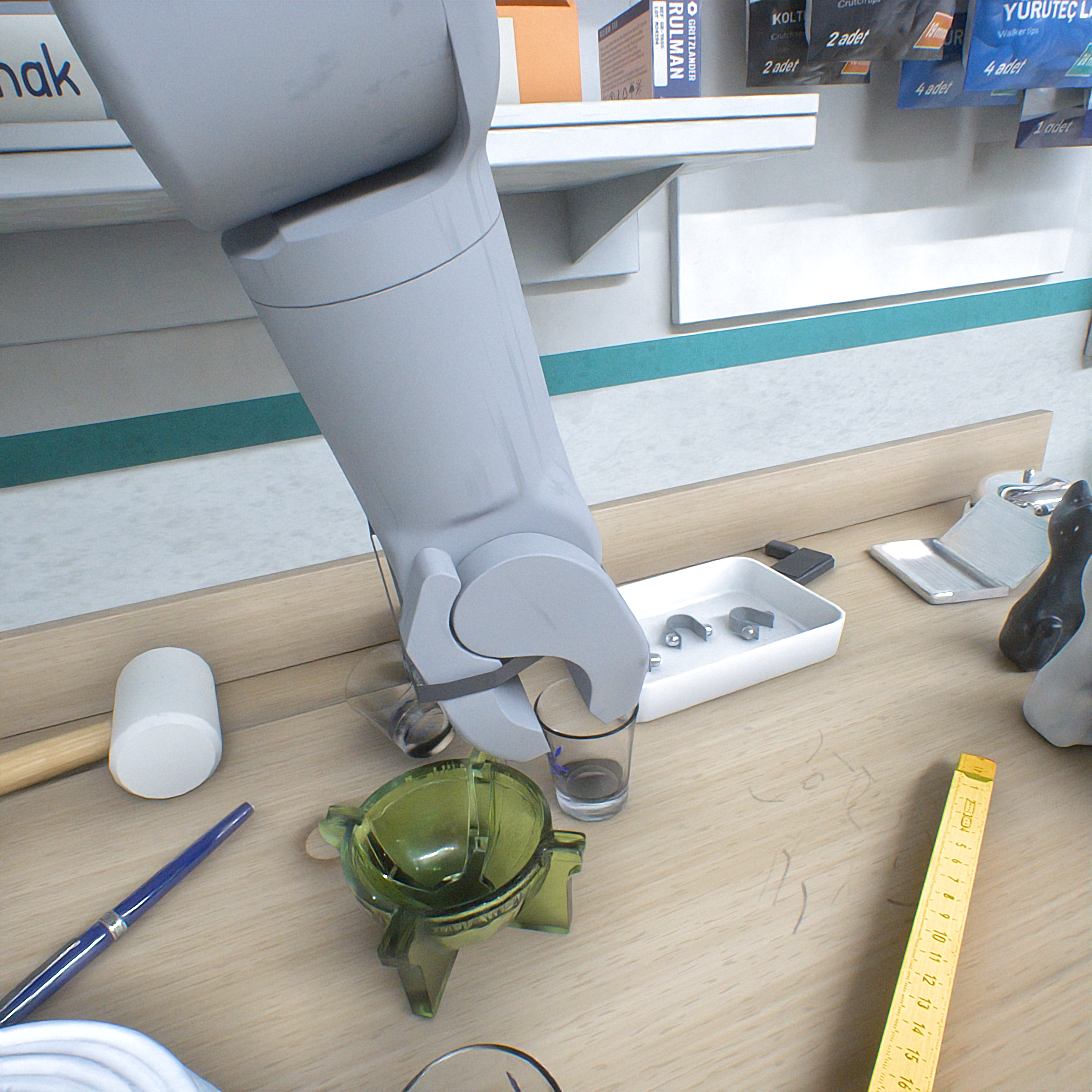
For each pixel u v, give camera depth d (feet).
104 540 1.500
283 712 1.527
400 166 0.535
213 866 1.149
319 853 1.155
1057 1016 0.826
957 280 1.972
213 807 1.275
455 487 0.622
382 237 0.472
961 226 1.911
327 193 0.528
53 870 1.170
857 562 1.934
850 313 1.942
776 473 1.982
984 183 1.886
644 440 1.864
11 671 1.477
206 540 1.573
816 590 1.812
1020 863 1.019
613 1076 0.810
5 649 1.457
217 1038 0.890
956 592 1.679
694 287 1.707
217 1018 0.914
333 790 1.290
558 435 0.705
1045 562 1.839
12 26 0.734
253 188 0.449
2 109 0.755
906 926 0.946
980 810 1.033
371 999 0.920
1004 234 1.971
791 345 1.914
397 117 0.450
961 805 1.045
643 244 1.672
